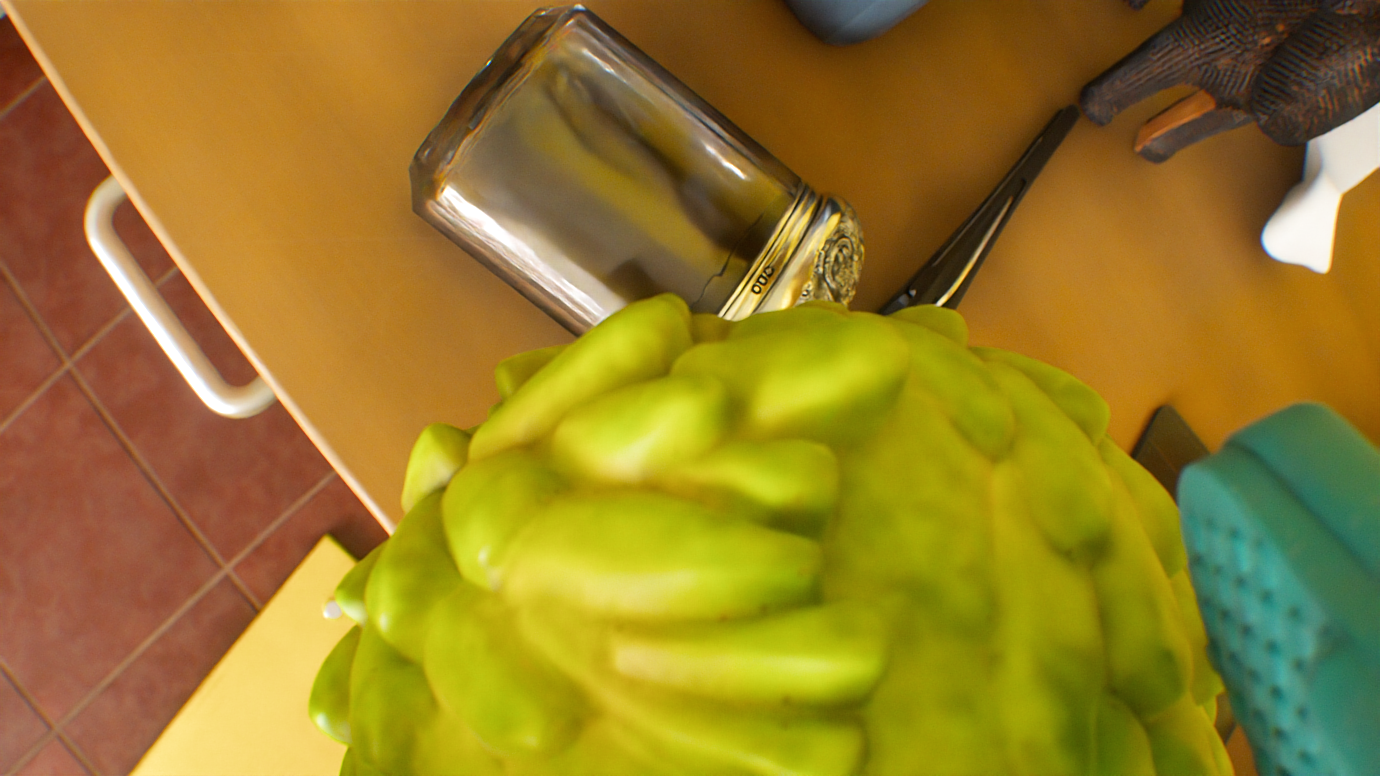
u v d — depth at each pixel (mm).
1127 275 299
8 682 809
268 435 912
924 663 67
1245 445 58
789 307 215
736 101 258
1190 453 303
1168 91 311
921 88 277
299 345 220
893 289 270
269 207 219
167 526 875
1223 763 79
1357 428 340
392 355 227
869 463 76
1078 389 91
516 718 68
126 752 846
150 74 209
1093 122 298
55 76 201
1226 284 315
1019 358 97
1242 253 319
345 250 224
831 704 64
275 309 218
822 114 266
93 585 846
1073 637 70
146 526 867
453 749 73
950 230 277
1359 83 190
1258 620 56
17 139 831
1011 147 286
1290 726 55
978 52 284
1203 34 238
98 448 854
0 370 822
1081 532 76
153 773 842
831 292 221
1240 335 317
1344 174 241
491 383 235
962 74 282
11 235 828
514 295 237
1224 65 235
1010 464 80
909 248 273
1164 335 304
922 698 66
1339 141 237
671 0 253
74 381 848
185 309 888
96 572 848
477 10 236
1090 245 295
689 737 64
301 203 221
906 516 73
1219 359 312
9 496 821
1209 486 58
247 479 903
